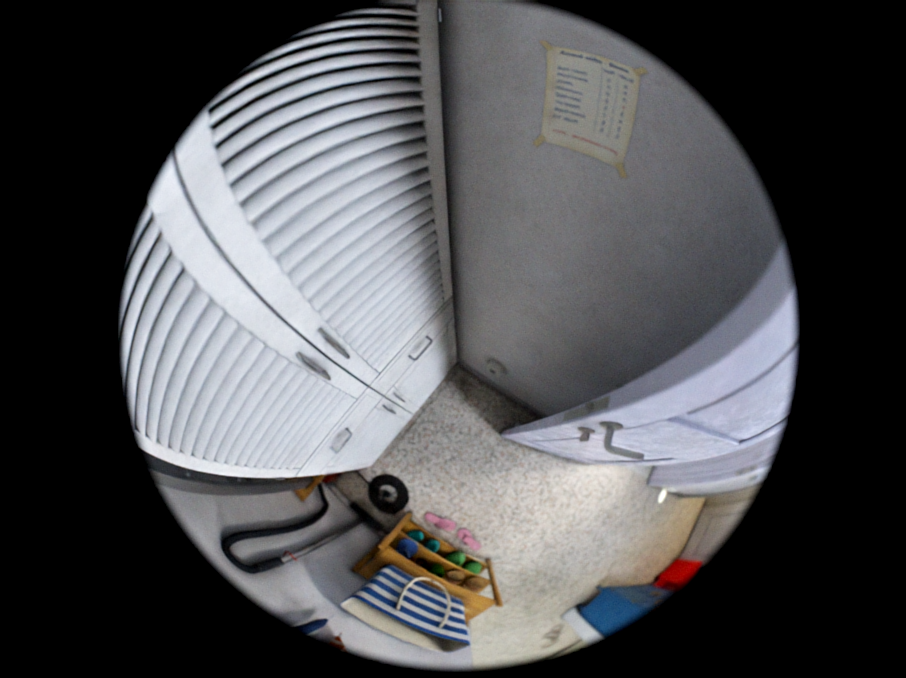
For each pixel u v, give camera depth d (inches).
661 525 24.29
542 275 19.49
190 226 2.68
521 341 30.81
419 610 9.11
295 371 13.23
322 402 18.12
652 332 14.41
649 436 11.58
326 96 4.32
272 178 5.49
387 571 15.93
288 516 18.59
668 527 22.23
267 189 5.91
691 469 21.60
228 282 6.26
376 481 42.07
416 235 17.90
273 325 10.22
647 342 15.50
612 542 27.51
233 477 11.76
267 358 10.60
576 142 8.32
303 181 7.10
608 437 11.93
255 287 8.02
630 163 7.05
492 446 47.18
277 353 11.13
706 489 15.52
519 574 27.28
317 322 13.57
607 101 4.48
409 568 18.32
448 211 20.41
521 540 33.53
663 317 12.62
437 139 12.18
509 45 3.53
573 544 30.44
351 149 8.20
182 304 3.63
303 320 12.33
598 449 23.40
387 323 21.35
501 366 41.73
